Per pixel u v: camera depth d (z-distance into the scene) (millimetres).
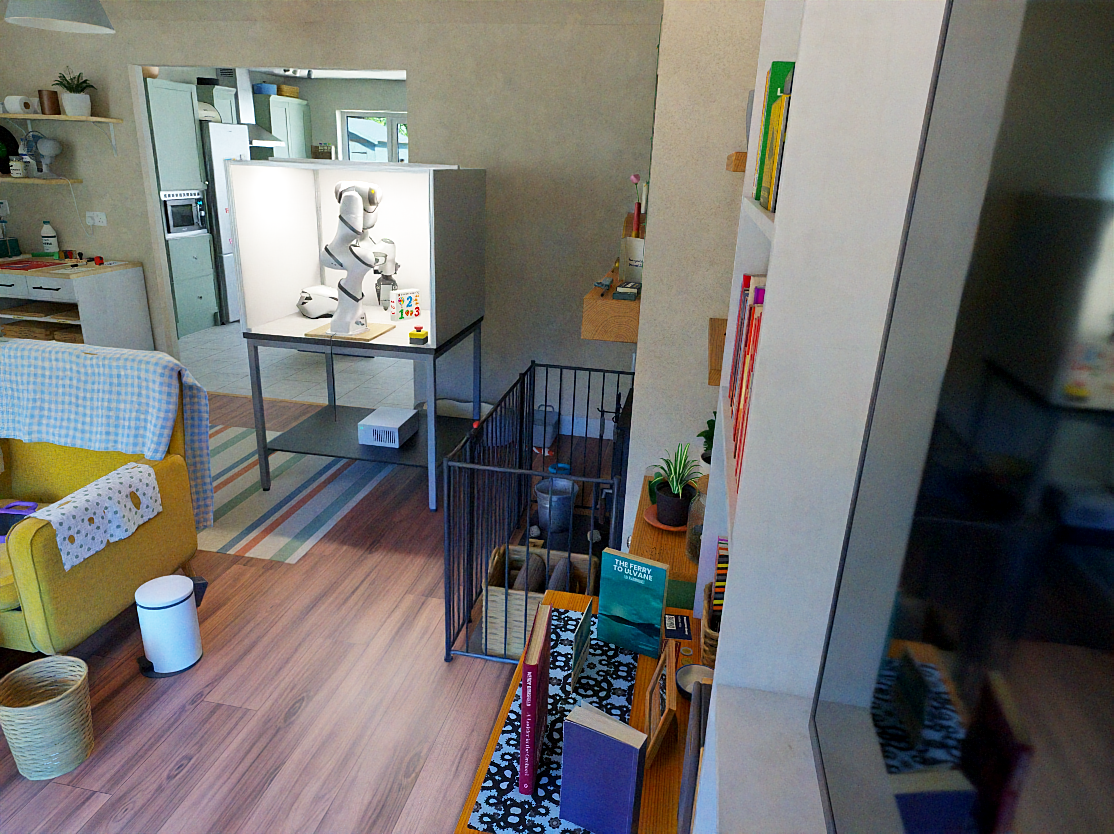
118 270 4698
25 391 2664
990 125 394
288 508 3574
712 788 861
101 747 2126
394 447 3768
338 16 4148
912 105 603
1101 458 259
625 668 1401
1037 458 305
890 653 472
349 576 3031
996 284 365
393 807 1971
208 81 7116
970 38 440
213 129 6596
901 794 425
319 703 2329
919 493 448
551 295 4441
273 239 3647
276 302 3729
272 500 3649
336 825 1911
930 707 394
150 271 4920
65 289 4392
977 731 335
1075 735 257
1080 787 251
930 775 385
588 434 4664
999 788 308
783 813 653
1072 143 303
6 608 2198
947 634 381
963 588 367
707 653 1369
